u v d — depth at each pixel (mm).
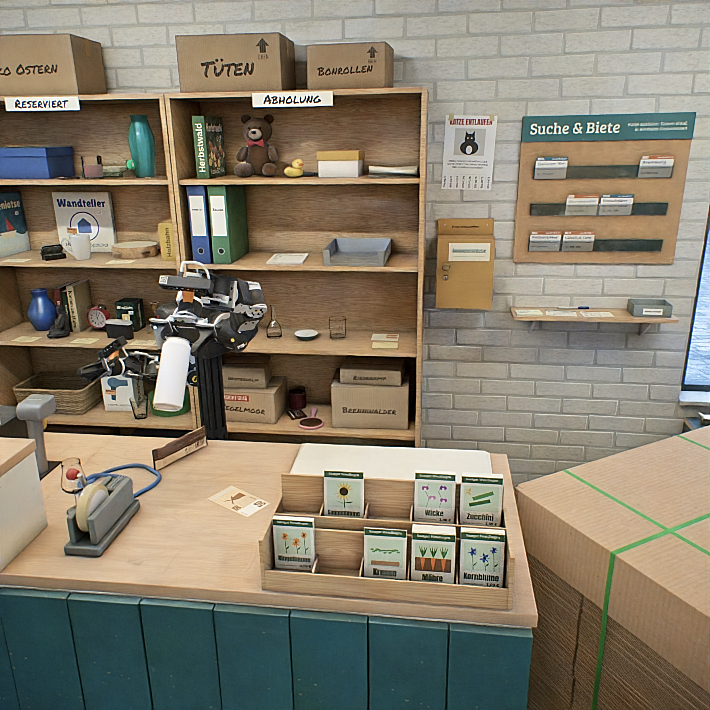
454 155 2776
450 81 2692
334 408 2897
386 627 1208
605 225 2772
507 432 3142
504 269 2900
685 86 2583
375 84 2455
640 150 2664
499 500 1279
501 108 2696
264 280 3042
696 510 1650
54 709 1386
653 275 2823
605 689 1584
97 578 1296
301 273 3007
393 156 2790
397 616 1221
